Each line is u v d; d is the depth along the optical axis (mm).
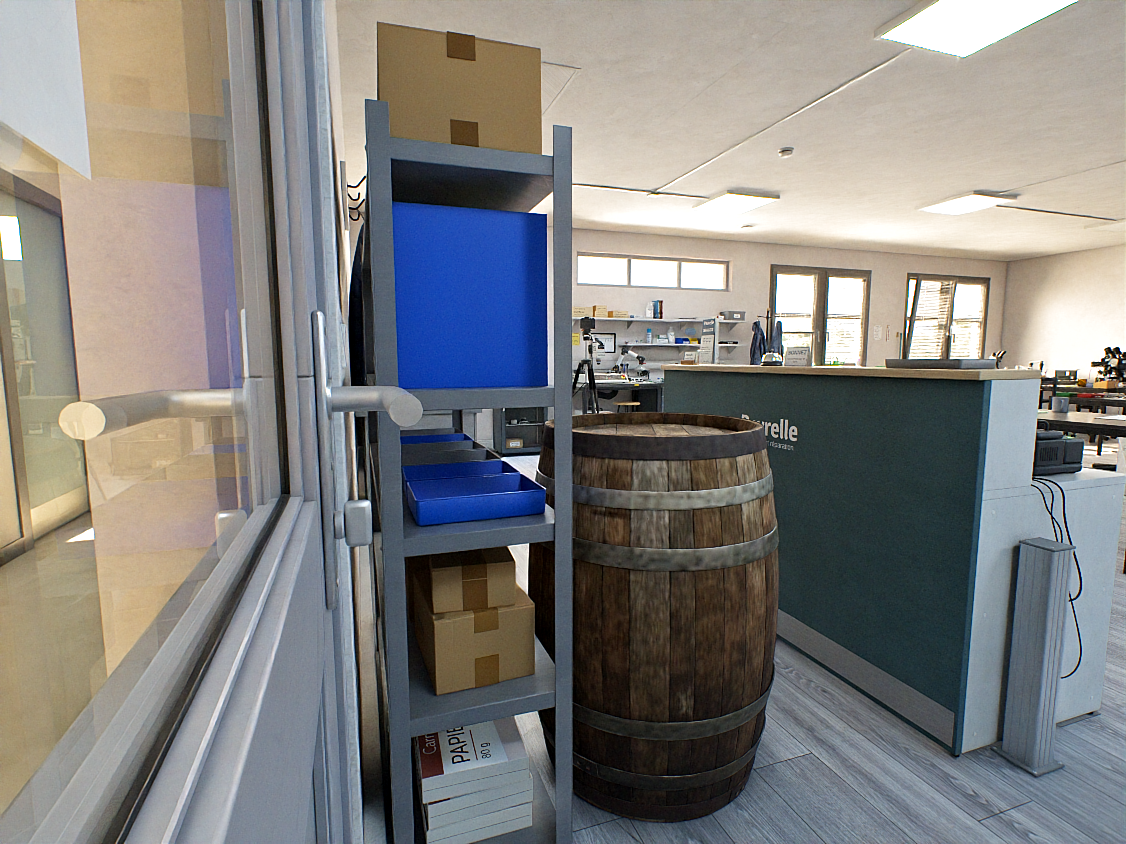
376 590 2146
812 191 5339
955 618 1533
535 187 1057
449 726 1036
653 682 1252
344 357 655
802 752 1583
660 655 1241
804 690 1878
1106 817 1356
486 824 1154
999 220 6496
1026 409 1498
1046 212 6099
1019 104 3514
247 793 150
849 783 1467
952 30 2656
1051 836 1303
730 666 1275
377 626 2079
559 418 1039
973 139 4076
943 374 1517
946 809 1382
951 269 8857
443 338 1030
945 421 1537
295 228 398
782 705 1797
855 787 1453
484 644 1107
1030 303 8964
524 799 1181
